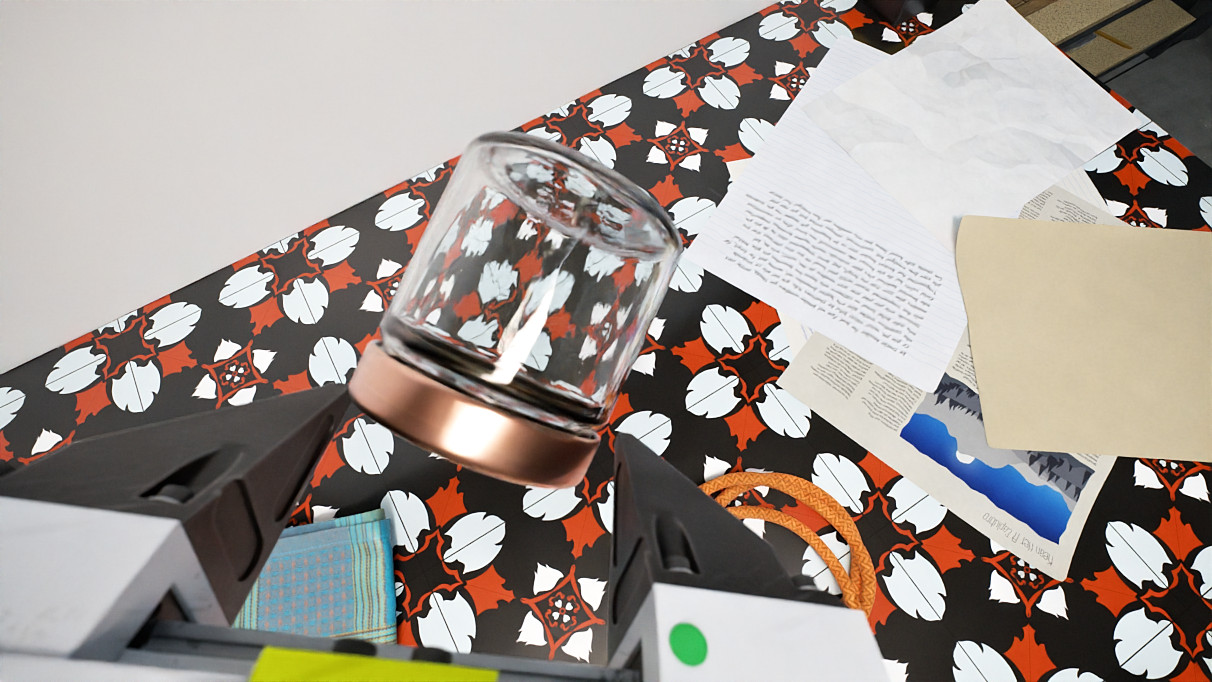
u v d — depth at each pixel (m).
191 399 0.433
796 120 0.523
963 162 0.498
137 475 0.088
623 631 0.104
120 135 0.343
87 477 0.085
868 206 0.484
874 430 0.412
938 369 0.424
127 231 0.400
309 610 0.363
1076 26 1.089
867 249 0.468
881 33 0.563
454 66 0.433
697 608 0.088
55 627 0.065
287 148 0.414
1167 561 0.375
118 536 0.075
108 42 0.301
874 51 0.553
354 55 0.382
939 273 0.458
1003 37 0.554
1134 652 0.355
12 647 0.062
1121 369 0.424
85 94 0.315
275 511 0.112
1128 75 1.645
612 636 0.112
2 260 0.369
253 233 0.463
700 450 0.409
